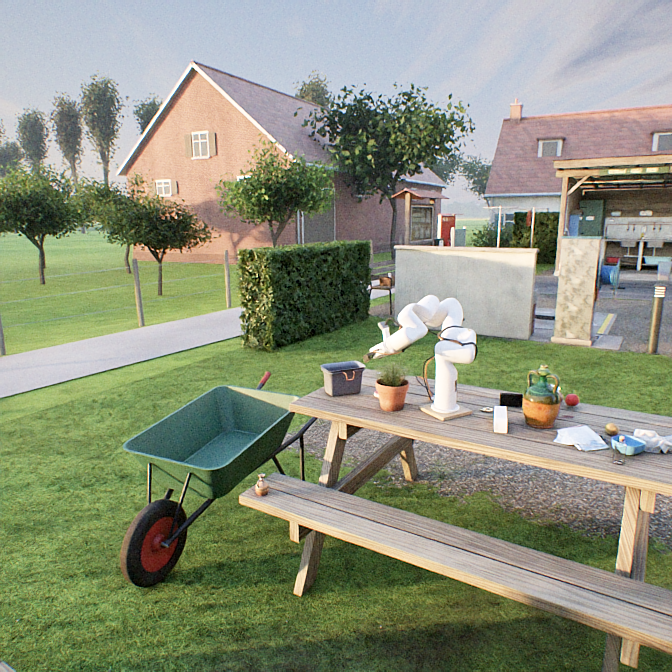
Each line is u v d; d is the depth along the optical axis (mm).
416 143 22700
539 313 8921
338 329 7814
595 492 3201
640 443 2018
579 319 6732
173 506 2458
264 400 3096
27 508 3071
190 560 2597
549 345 6774
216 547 2697
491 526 2860
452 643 2083
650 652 2033
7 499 3171
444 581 2435
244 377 5528
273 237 17239
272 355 6389
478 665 1980
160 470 2529
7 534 2821
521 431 2216
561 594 1698
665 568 2512
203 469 2326
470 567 1831
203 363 6065
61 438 4039
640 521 2167
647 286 12128
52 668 1981
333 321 7652
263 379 3649
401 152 24237
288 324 6747
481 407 2495
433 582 2429
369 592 2367
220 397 3188
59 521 2938
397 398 2422
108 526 2887
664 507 3032
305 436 4042
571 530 2819
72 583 2440
